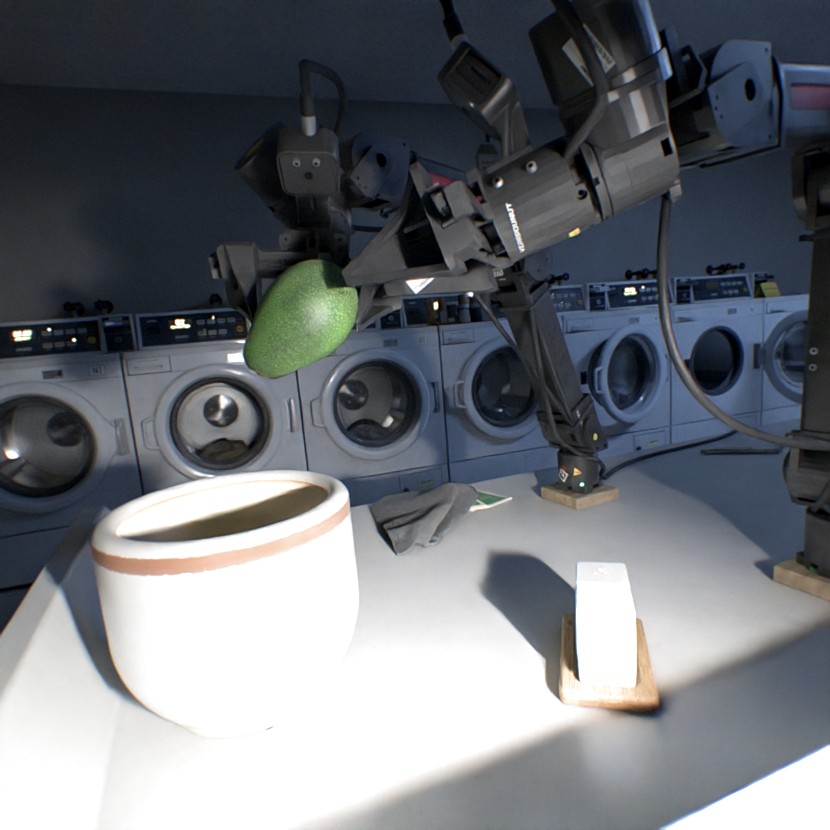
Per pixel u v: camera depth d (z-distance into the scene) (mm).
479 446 2876
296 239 482
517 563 677
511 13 2534
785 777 254
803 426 536
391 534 756
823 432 522
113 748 421
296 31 2538
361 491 2706
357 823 341
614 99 295
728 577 602
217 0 2256
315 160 438
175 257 3155
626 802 340
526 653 497
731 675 446
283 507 542
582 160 334
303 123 434
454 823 336
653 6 2573
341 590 430
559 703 431
